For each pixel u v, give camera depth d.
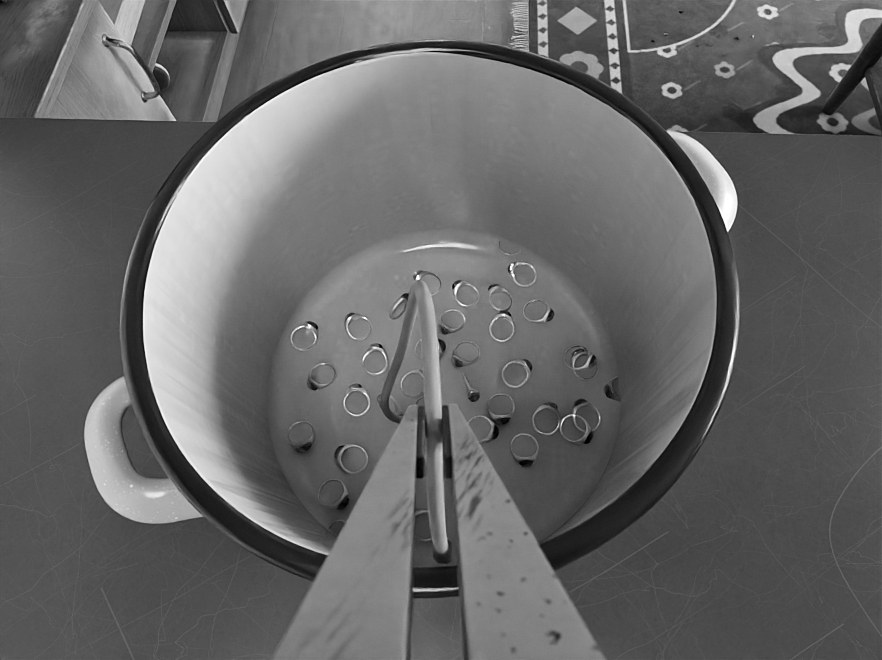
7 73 0.872
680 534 0.397
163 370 0.272
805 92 1.434
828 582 0.381
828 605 0.376
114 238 0.514
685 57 1.497
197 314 0.325
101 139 0.560
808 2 1.553
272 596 0.393
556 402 0.434
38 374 0.466
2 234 0.521
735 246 0.482
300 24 1.623
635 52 1.512
